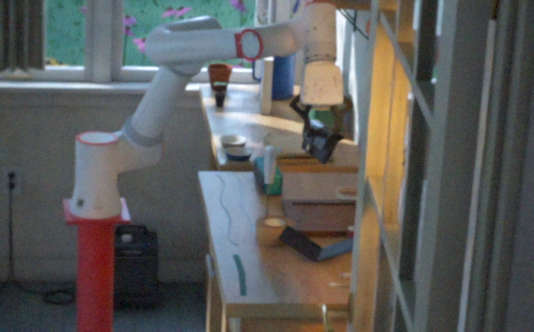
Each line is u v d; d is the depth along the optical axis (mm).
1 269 5319
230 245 3658
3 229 5280
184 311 5175
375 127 2763
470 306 1875
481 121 3086
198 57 3572
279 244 3665
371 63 2751
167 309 5183
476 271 1849
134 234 5187
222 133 4561
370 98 2746
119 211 3998
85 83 5147
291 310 3342
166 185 5302
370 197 2808
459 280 1930
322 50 3384
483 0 1807
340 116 3366
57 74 5149
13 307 5121
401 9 2421
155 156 4066
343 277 3498
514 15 1725
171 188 5308
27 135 5174
